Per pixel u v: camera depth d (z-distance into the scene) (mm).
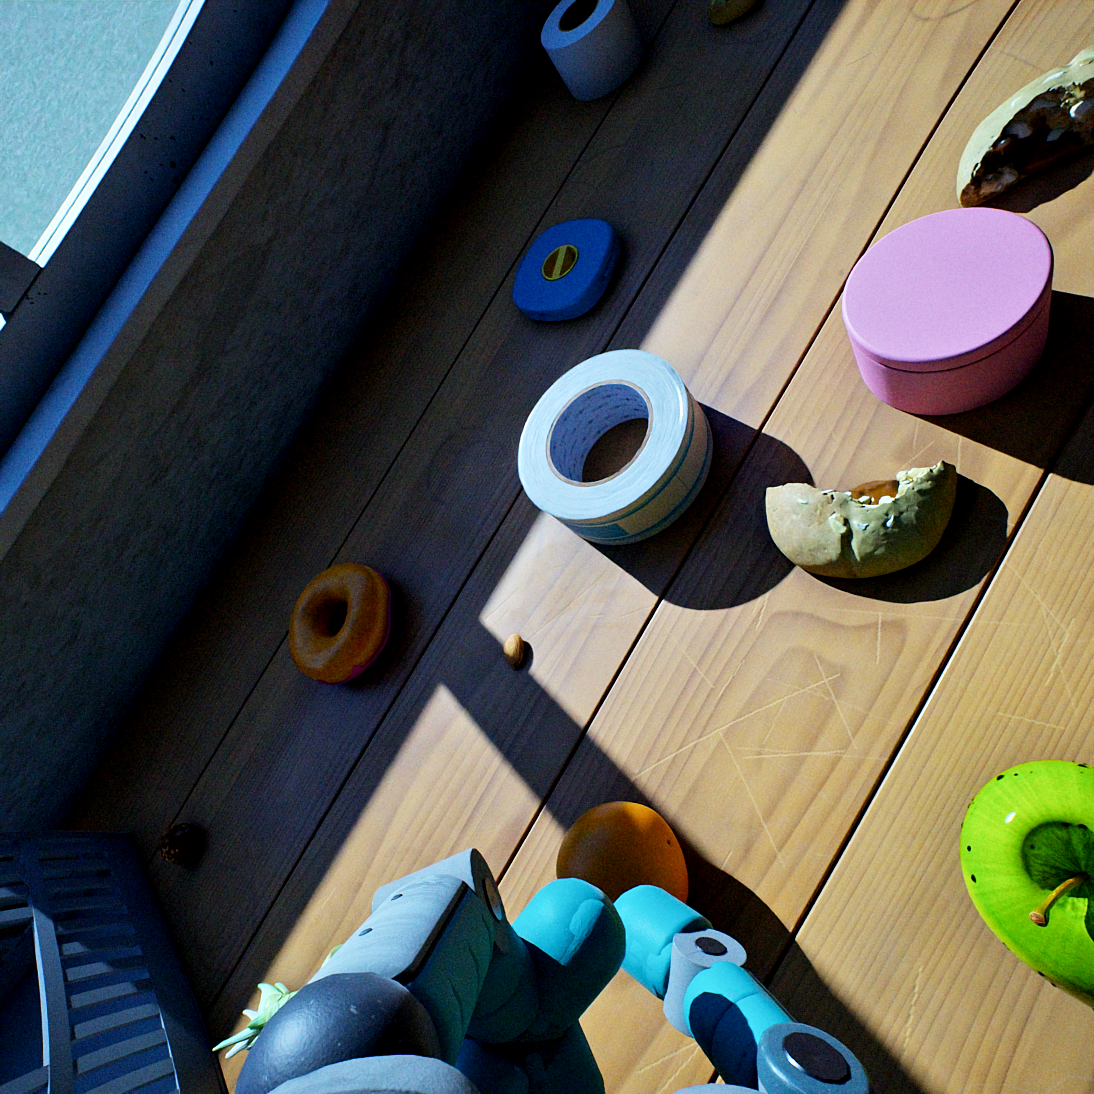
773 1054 147
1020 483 371
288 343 730
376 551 623
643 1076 363
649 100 652
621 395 495
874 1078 316
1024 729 331
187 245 605
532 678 487
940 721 351
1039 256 351
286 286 707
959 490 386
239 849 578
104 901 575
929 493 371
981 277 363
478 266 698
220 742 642
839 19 562
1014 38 473
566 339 594
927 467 399
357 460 687
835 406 442
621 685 450
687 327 529
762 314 497
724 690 414
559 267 602
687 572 454
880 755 360
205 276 652
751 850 375
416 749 519
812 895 353
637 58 677
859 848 349
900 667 370
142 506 689
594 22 640
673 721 423
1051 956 257
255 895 550
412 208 769
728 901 372
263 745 608
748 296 509
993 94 465
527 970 152
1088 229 401
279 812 569
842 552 385
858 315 393
